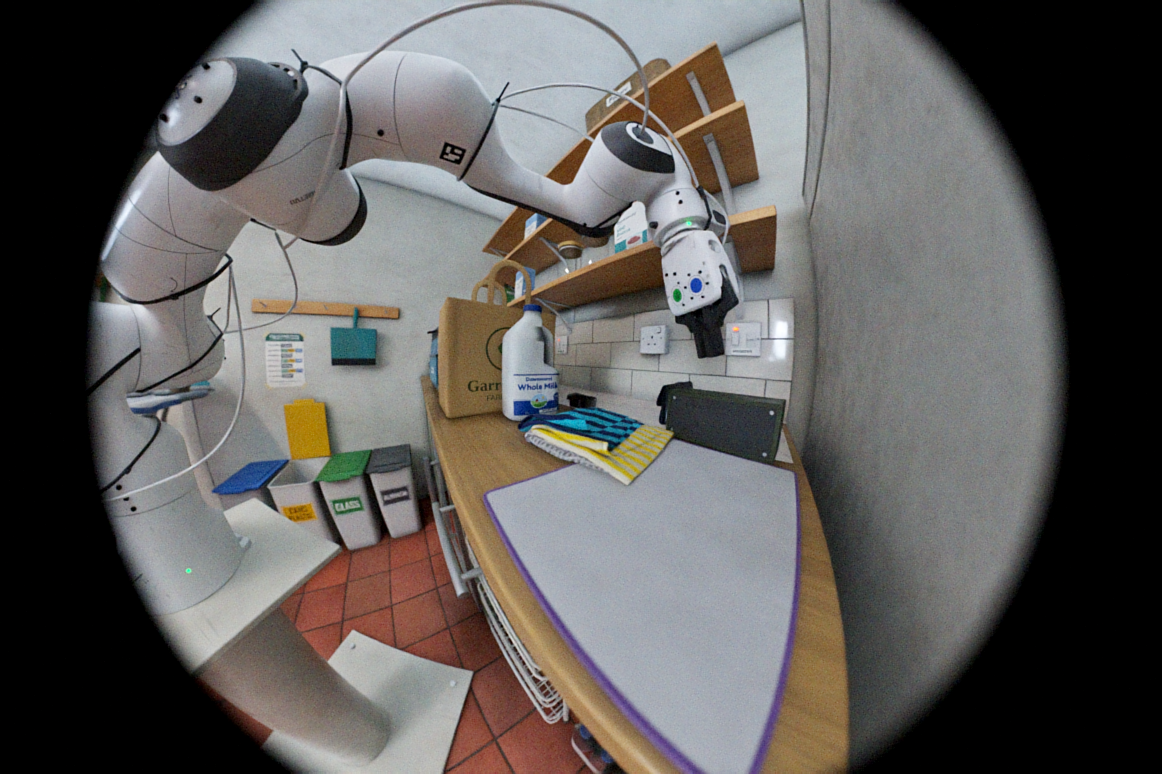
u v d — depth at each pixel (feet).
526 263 3.318
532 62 1.272
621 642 0.185
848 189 0.364
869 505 0.286
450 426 1.094
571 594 0.265
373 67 0.189
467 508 0.473
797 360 1.176
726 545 0.340
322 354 2.535
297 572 0.409
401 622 1.383
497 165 0.612
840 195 0.429
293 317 2.120
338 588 1.430
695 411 0.952
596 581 0.291
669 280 0.934
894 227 0.216
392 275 3.249
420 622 1.464
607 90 0.439
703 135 0.941
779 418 0.640
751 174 1.147
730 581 0.256
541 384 1.339
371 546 2.288
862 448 0.389
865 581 0.192
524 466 0.734
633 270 1.659
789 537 0.316
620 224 1.634
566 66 1.341
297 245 1.957
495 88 1.547
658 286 1.982
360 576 1.736
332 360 2.560
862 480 0.350
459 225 3.998
